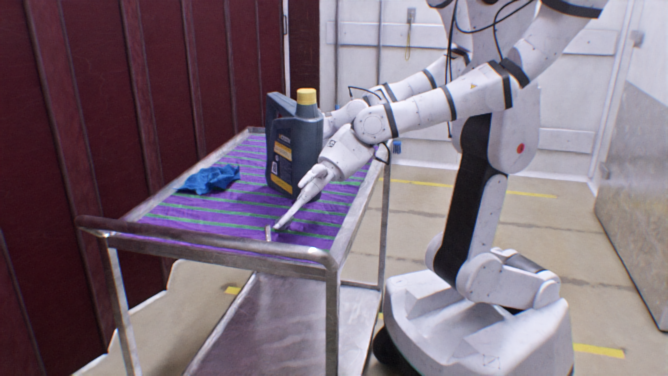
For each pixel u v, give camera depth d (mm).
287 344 1643
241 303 1847
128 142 1948
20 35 1392
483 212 1376
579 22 1001
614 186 2747
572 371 1744
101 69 1783
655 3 2427
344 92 3782
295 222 1148
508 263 1720
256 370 1533
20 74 1418
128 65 1867
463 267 1430
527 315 1571
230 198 1270
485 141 1310
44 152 1529
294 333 1693
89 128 1800
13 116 1430
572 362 1714
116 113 1875
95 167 1858
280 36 3455
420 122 1103
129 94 1900
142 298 2196
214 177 1338
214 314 2153
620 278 2410
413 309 1660
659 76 2299
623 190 2605
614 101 3226
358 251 2647
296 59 3772
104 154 1875
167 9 2127
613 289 2325
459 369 1404
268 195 1286
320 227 1126
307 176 993
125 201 2003
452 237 1473
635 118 2539
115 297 1115
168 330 2054
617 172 2722
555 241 2748
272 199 1264
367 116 1088
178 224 1137
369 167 1475
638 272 2303
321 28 3634
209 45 2564
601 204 2935
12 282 1537
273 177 1318
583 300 2247
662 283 2050
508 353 1413
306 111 1145
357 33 3564
